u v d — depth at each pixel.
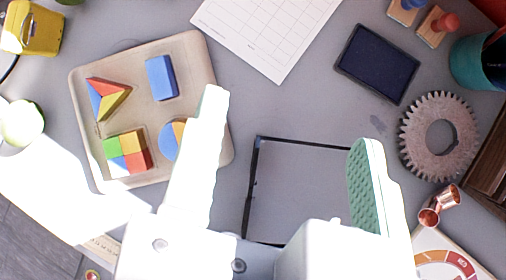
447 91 0.518
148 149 0.530
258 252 0.112
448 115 0.518
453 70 0.513
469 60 0.460
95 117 0.505
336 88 0.531
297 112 0.536
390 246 0.100
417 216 0.553
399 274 0.094
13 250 1.411
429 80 0.529
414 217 0.554
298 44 0.518
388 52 0.515
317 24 0.514
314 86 0.531
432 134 0.538
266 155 0.543
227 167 0.546
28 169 0.549
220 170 0.547
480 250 0.561
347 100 0.533
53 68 0.530
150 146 0.528
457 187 0.548
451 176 0.535
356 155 0.195
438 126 0.537
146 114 0.524
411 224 0.555
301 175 0.547
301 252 0.093
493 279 0.553
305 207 0.552
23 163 0.548
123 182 0.541
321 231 0.095
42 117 0.511
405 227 0.158
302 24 0.515
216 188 0.550
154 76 0.489
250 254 0.110
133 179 0.539
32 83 0.533
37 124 0.500
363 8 0.517
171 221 0.109
